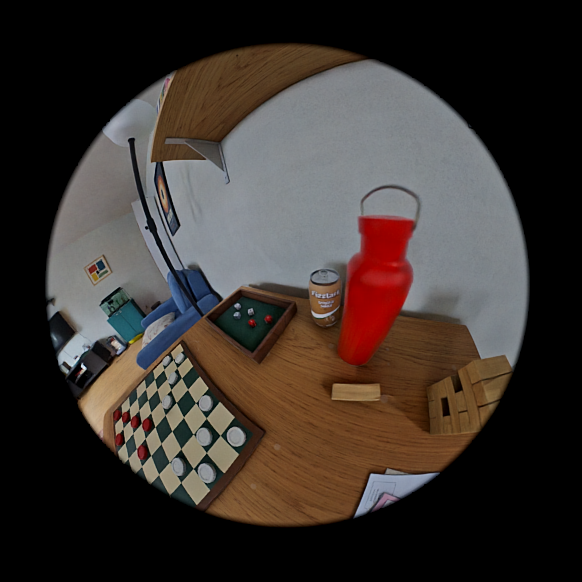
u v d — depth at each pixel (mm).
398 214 149
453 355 89
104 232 698
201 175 310
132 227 1184
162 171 397
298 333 258
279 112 113
